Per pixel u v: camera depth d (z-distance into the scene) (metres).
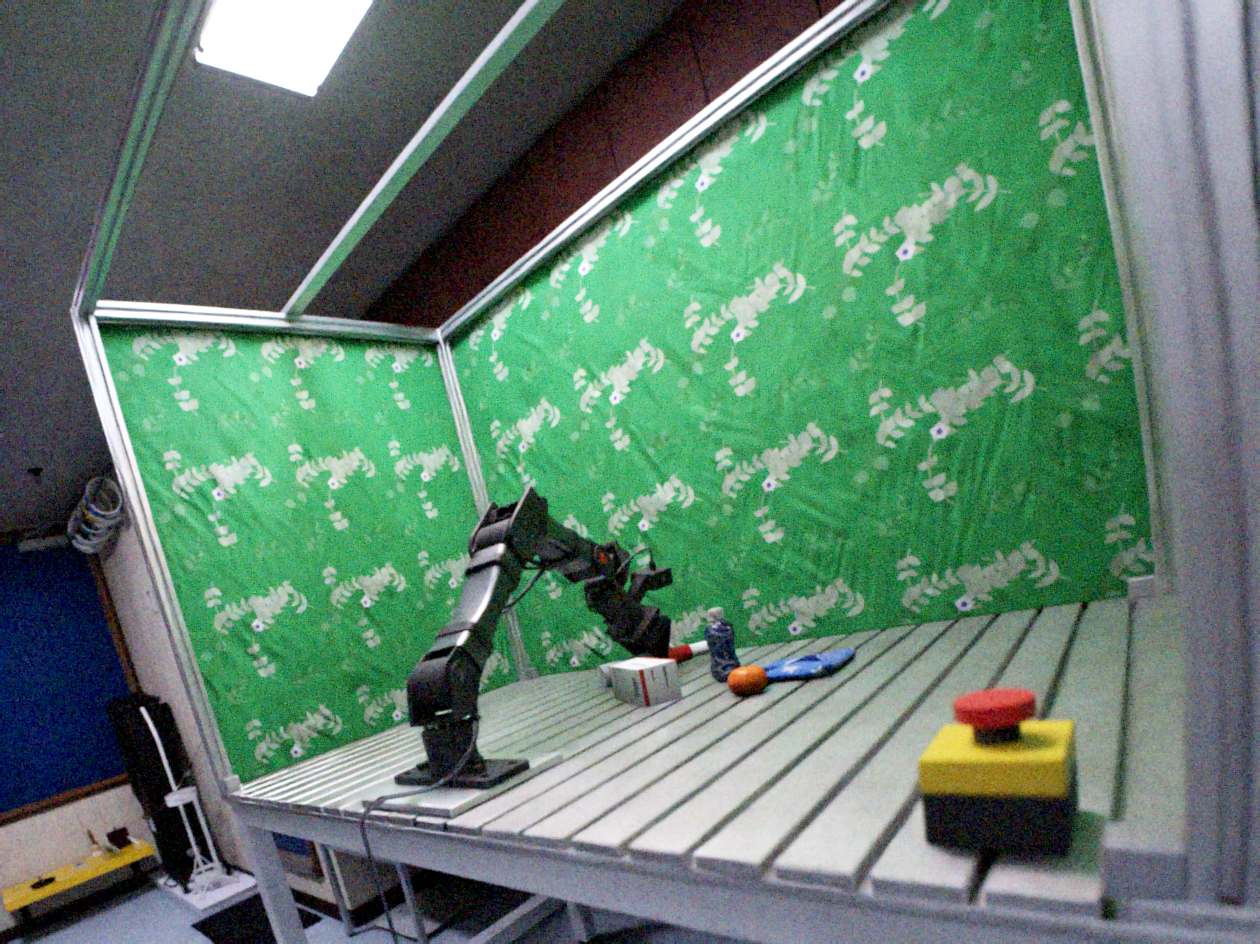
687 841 0.448
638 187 1.101
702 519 1.235
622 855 0.484
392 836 0.764
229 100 1.180
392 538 1.494
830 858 0.367
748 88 0.904
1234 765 0.213
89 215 1.380
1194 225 0.180
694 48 1.188
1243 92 0.159
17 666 3.344
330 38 1.082
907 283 0.864
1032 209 0.728
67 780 3.486
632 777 0.629
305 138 1.338
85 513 2.955
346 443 1.422
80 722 3.534
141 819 3.719
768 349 1.043
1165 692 0.445
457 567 1.615
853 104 0.829
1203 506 0.197
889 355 0.914
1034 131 0.697
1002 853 0.316
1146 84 0.173
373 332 1.437
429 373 1.574
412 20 1.099
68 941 3.043
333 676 1.390
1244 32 0.156
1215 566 0.200
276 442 1.317
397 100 1.293
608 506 1.388
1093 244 0.695
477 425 1.599
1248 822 0.210
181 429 1.195
